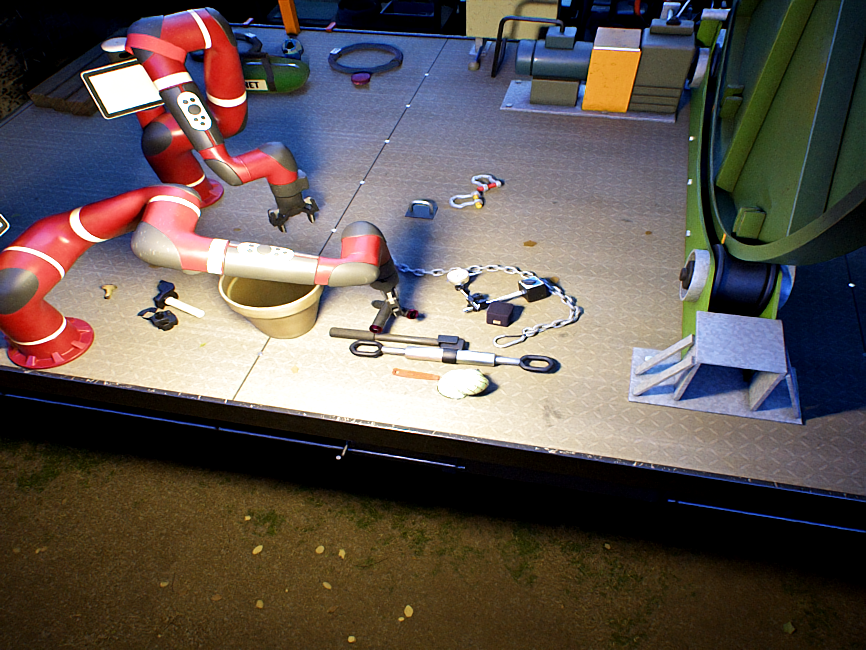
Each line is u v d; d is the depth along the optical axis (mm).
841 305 1835
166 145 1956
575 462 1541
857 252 1981
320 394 1678
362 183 2298
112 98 1867
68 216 1577
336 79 2822
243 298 1775
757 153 1814
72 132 2589
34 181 2366
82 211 1554
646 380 1607
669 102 2481
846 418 1582
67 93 2661
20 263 1515
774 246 1245
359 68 2834
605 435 1570
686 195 2197
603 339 1776
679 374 1613
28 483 2567
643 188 2230
